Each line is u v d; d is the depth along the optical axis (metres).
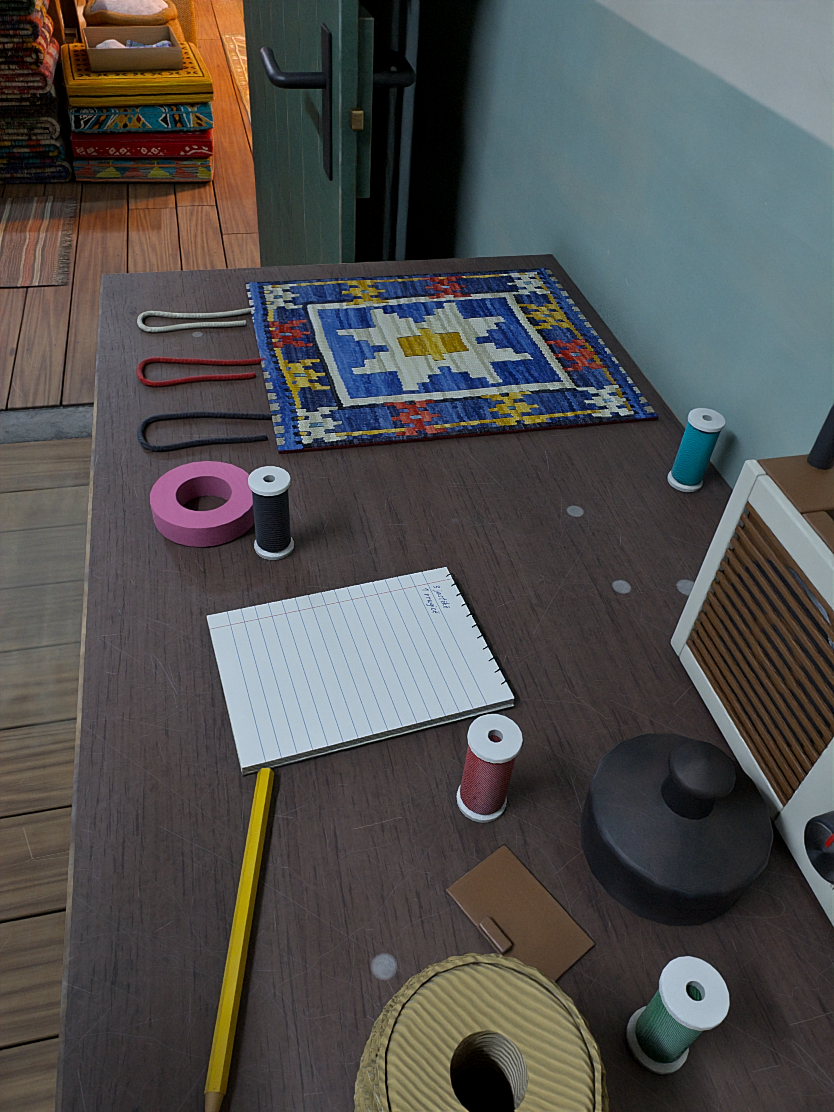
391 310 0.772
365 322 0.754
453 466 0.620
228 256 2.860
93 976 0.357
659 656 0.502
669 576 0.552
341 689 0.461
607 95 0.735
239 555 0.541
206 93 3.092
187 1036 0.343
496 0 0.959
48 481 1.982
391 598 0.511
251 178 3.356
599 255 0.785
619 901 0.393
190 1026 0.346
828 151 0.490
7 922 1.266
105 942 0.367
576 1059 0.274
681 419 0.679
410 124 1.386
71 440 2.097
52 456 2.048
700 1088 0.341
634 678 0.489
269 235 1.662
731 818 0.381
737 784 0.397
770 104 0.534
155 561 0.532
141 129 3.101
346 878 0.394
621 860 0.373
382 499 0.589
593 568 0.553
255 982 0.359
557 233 0.870
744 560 0.422
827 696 0.373
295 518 0.569
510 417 0.663
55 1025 1.171
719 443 0.631
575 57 0.785
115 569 0.525
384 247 1.680
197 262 2.815
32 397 2.215
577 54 0.781
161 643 0.486
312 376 0.686
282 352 0.710
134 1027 0.344
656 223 0.682
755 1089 0.342
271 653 0.475
